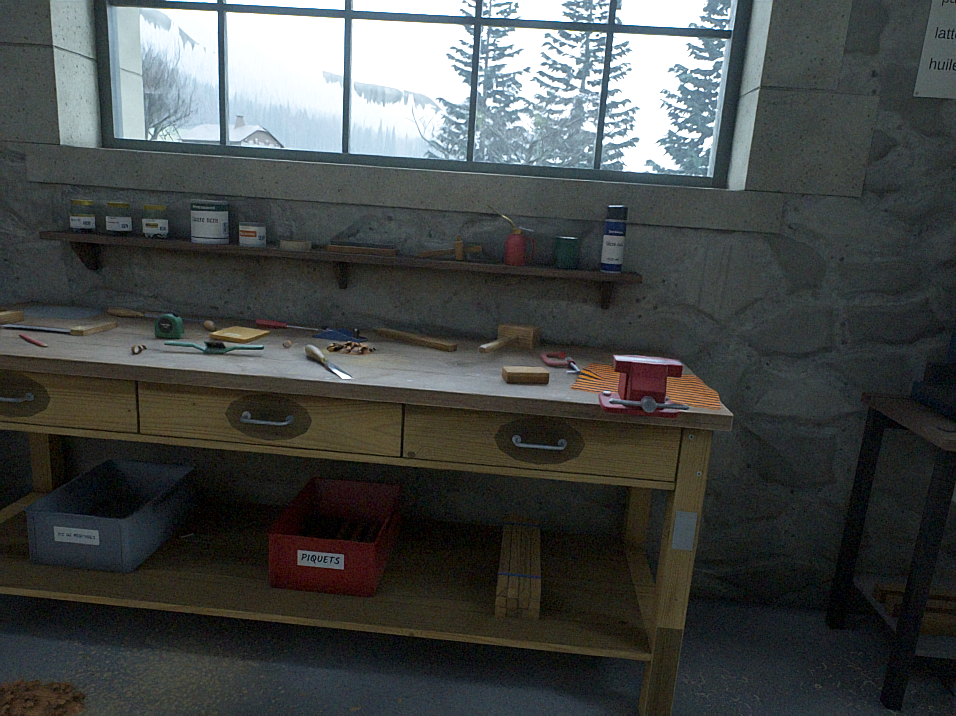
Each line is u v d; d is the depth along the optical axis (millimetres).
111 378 1690
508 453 1658
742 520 2354
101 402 1707
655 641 1738
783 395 2246
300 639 2061
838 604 2280
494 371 1815
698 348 2232
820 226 2119
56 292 2352
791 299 2175
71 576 1918
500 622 1840
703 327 2216
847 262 2138
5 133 2239
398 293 2265
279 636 2068
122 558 1936
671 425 1577
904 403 2061
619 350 2204
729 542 2376
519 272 2091
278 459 2431
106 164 2235
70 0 2226
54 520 1925
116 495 2339
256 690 1840
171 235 2277
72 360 1651
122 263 2312
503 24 2274
